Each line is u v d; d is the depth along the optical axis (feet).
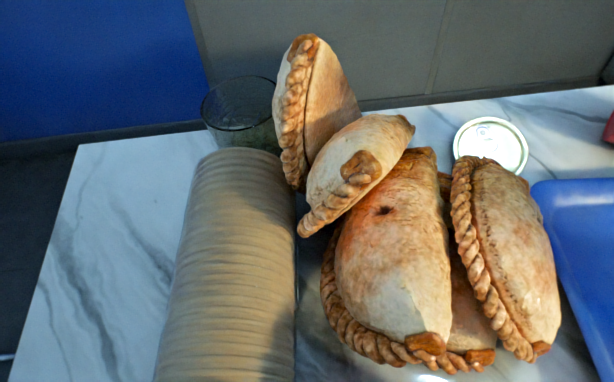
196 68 4.934
